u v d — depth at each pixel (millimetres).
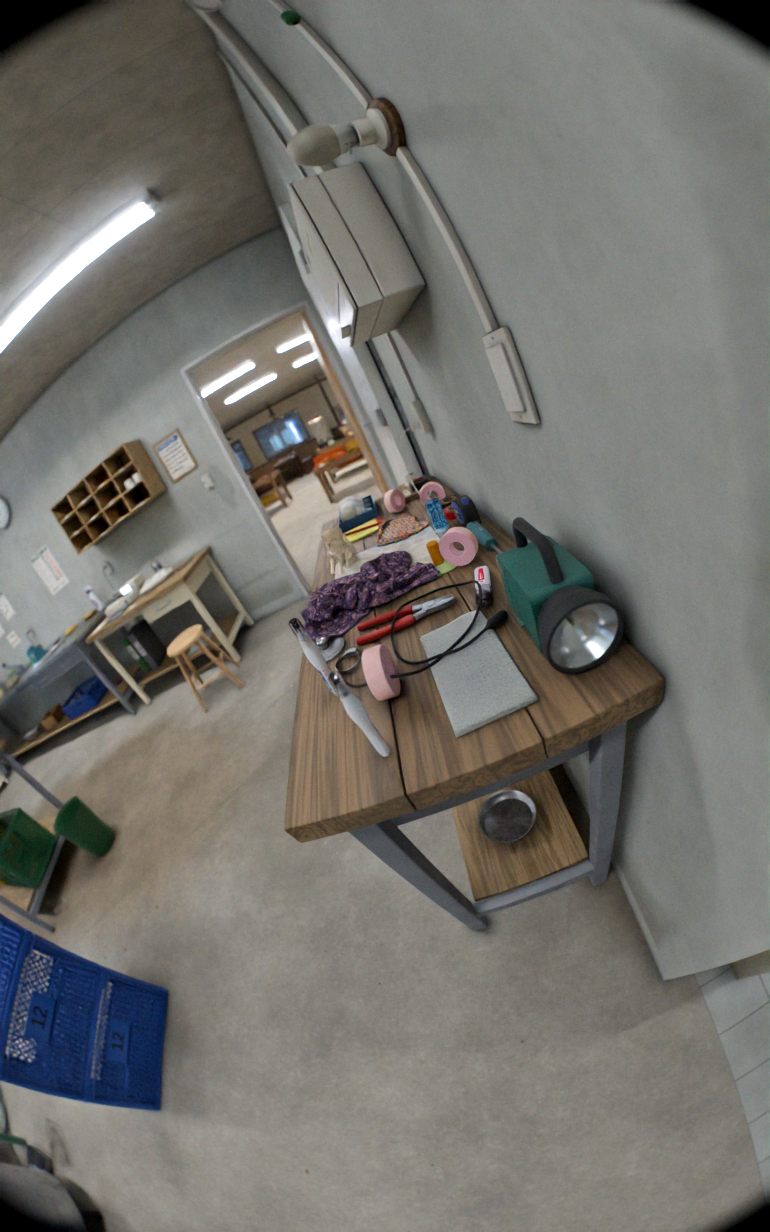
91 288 1230
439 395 745
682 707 322
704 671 268
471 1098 433
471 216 240
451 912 691
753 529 163
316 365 8364
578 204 133
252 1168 274
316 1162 310
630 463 268
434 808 512
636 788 518
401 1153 325
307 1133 398
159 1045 644
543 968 669
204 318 1945
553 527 508
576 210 139
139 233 1037
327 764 449
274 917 1054
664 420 202
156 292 1735
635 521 301
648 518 278
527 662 448
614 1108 281
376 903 1000
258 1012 763
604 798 503
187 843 1462
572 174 114
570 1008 553
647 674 352
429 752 404
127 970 941
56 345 1506
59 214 564
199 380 4542
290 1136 388
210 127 543
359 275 432
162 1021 733
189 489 2572
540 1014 571
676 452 206
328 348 2196
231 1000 809
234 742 1952
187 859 1382
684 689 310
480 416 577
